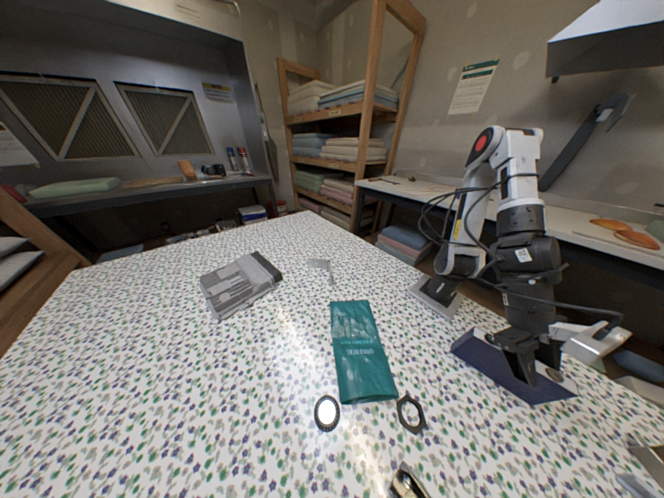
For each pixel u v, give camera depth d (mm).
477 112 1089
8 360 300
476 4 897
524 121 945
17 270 641
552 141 892
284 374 307
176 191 1161
